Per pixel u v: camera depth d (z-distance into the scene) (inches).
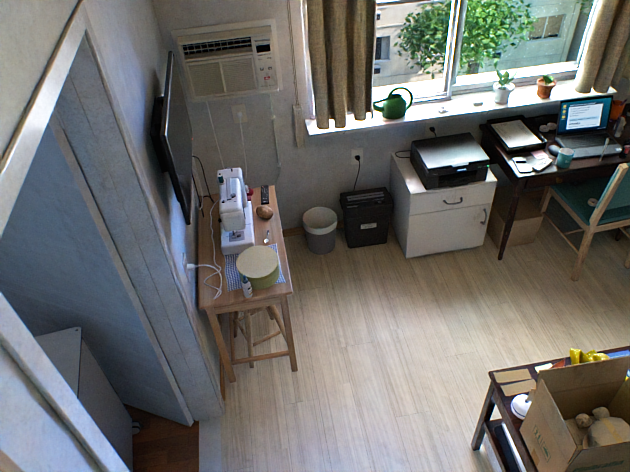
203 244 109.20
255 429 109.69
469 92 132.10
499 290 133.28
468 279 136.52
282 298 101.16
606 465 67.96
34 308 97.72
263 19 109.54
